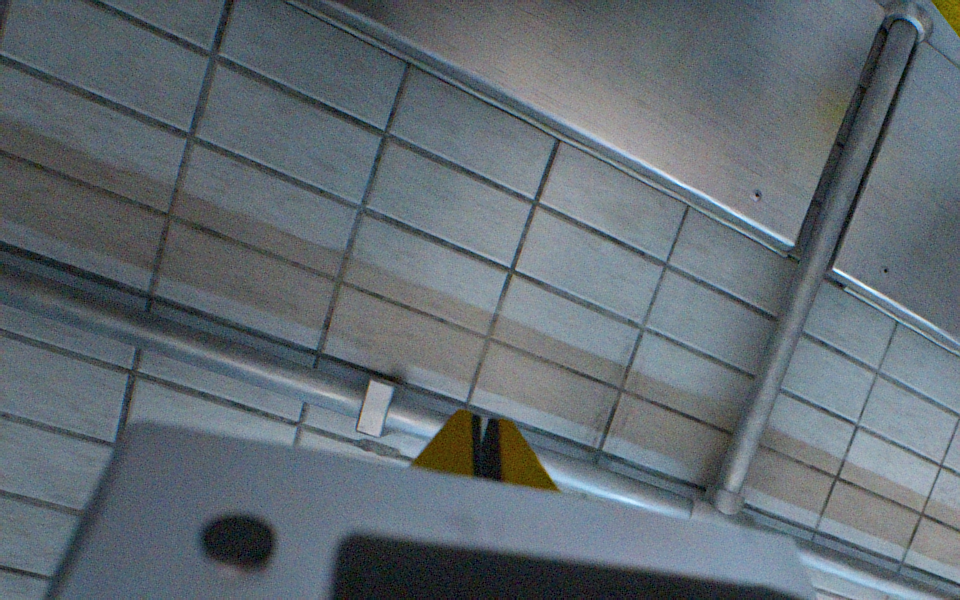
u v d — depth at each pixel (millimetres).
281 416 400
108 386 359
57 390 349
